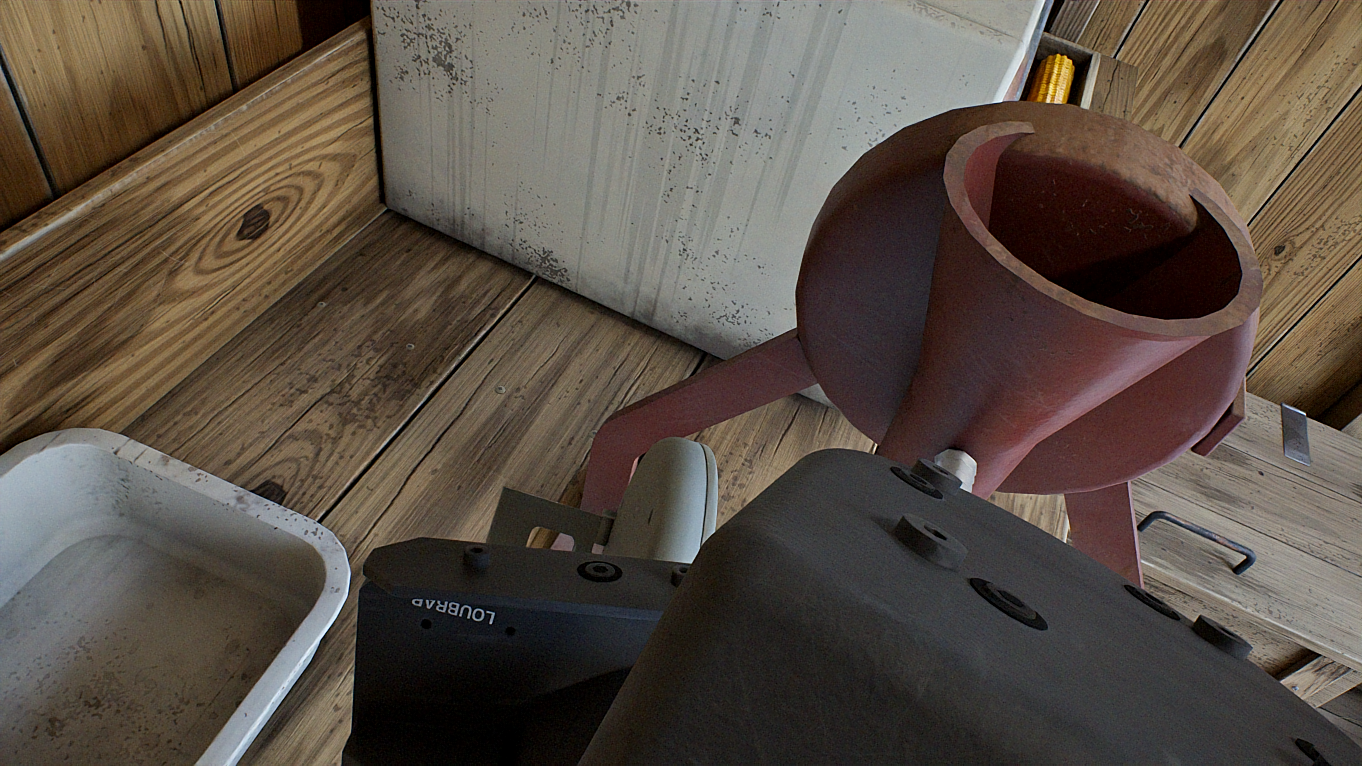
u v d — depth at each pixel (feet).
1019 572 0.270
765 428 2.041
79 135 1.655
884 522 0.245
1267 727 0.241
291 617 1.542
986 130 0.913
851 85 1.539
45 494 1.502
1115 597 0.308
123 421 1.707
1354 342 4.289
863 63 1.506
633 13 1.611
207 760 1.216
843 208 1.043
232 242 1.778
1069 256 0.966
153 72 1.746
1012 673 0.179
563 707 0.535
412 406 1.894
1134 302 0.953
